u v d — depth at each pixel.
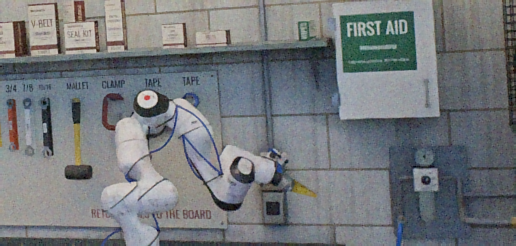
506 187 3.163
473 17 3.172
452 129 3.214
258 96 3.446
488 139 3.175
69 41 3.513
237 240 3.502
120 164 3.151
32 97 3.755
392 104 3.145
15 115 3.786
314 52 3.295
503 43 3.143
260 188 3.461
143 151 3.152
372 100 3.168
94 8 3.657
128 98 3.611
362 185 3.330
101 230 3.694
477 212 3.199
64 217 3.732
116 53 3.383
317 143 3.379
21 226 3.818
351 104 3.193
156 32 3.572
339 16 3.192
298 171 3.408
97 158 3.669
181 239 3.579
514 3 3.125
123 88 3.616
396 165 3.274
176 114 3.170
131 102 3.607
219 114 3.487
